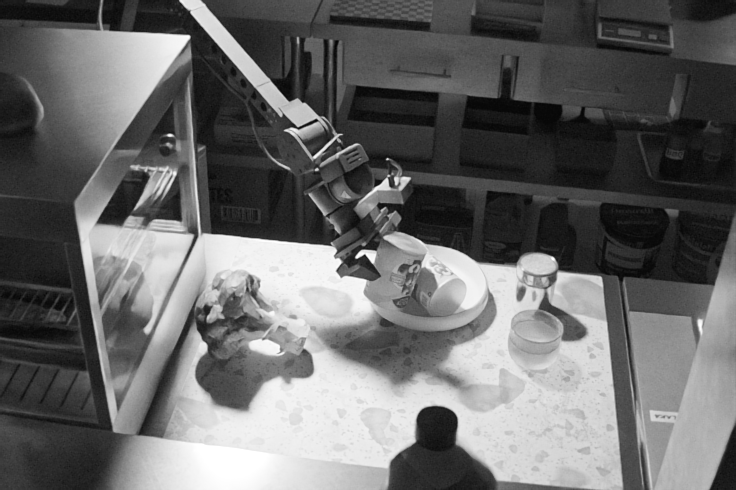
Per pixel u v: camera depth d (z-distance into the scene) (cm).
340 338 156.3
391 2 272.4
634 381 153.6
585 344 157.5
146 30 270.1
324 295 165.2
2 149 113.8
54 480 114.6
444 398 146.1
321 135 153.2
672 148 284.8
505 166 288.1
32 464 116.4
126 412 129.2
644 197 282.2
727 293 85.3
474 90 269.5
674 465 97.7
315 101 320.6
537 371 151.8
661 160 290.2
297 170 152.8
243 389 145.7
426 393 146.8
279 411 142.3
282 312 161.0
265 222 312.0
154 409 141.5
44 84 128.2
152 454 119.2
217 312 142.8
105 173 113.4
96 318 114.9
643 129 314.8
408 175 287.4
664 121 320.4
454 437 88.4
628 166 295.0
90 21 268.3
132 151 122.3
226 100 318.9
